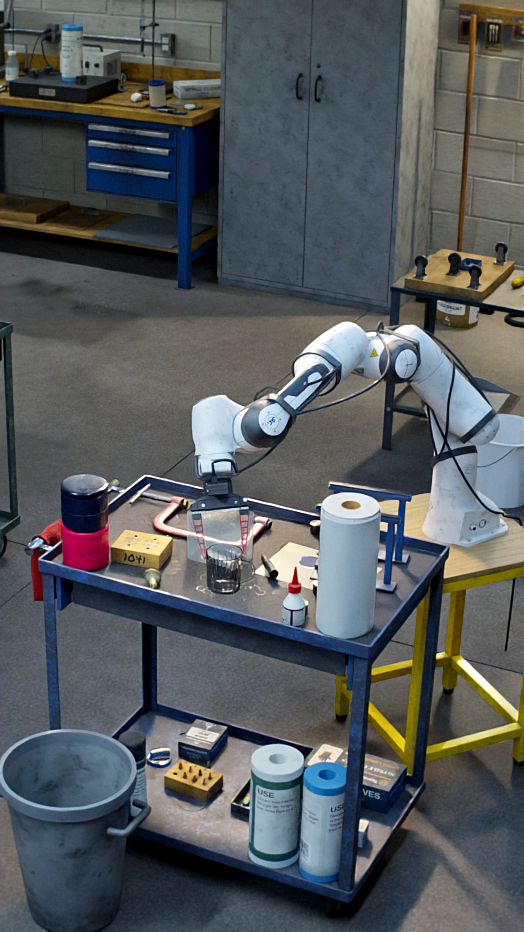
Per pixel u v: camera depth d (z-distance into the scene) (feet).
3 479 18.990
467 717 14.643
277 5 23.251
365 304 24.649
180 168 24.532
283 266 24.987
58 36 26.867
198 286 25.541
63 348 22.937
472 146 24.460
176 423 20.592
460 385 12.529
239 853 12.135
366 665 10.721
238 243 25.177
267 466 19.481
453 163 24.716
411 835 13.033
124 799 11.304
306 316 24.369
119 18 26.249
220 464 11.179
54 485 18.875
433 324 20.626
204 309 24.552
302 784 11.788
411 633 16.000
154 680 13.737
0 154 28.390
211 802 12.724
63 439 20.069
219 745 13.337
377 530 10.627
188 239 25.035
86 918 11.699
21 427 20.379
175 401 21.246
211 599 11.316
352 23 22.854
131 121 24.599
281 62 23.605
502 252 19.581
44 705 14.674
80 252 27.078
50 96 24.987
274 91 23.851
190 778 12.808
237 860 11.940
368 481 19.164
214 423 11.354
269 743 13.471
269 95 23.914
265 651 11.182
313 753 12.975
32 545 11.845
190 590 11.425
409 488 19.016
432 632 12.289
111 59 26.007
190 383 21.825
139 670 15.271
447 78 24.182
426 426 20.691
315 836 11.639
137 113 24.324
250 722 14.518
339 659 10.927
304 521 12.429
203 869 12.587
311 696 14.930
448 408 12.401
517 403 19.950
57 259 26.711
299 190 24.339
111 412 20.870
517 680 15.227
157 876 12.490
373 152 23.548
